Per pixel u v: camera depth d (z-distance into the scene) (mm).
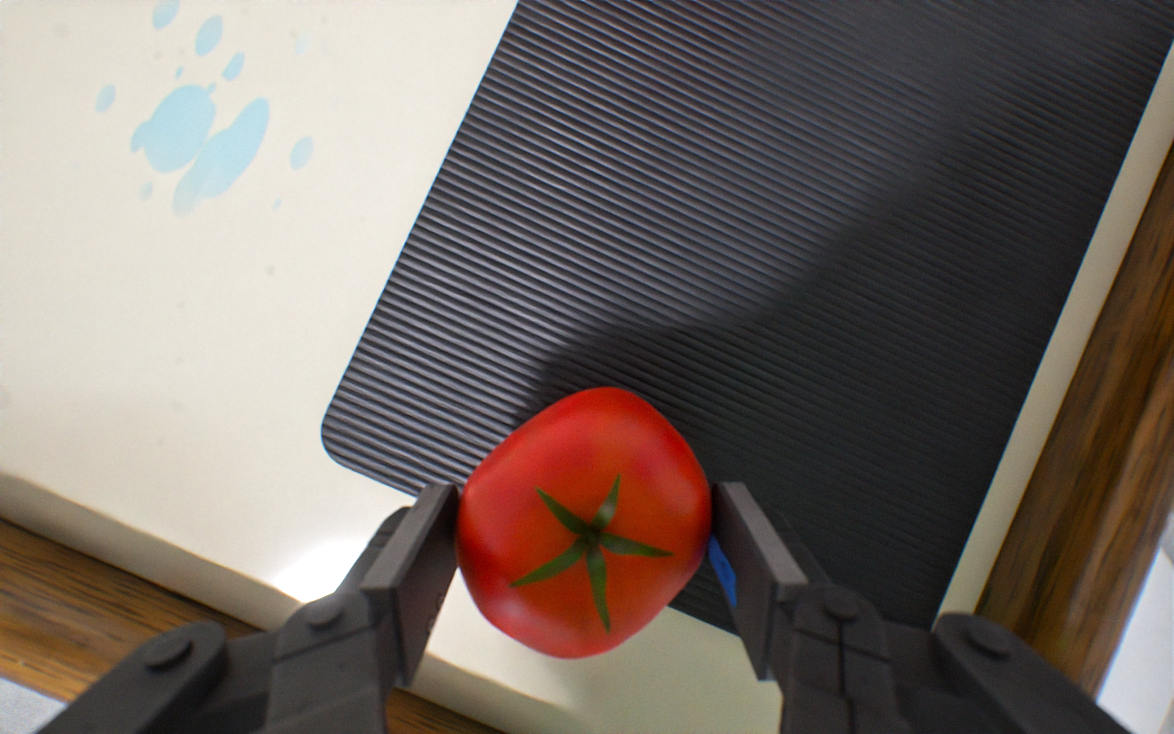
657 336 147
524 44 147
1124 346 149
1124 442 137
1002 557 156
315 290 146
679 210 148
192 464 143
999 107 154
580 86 147
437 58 149
